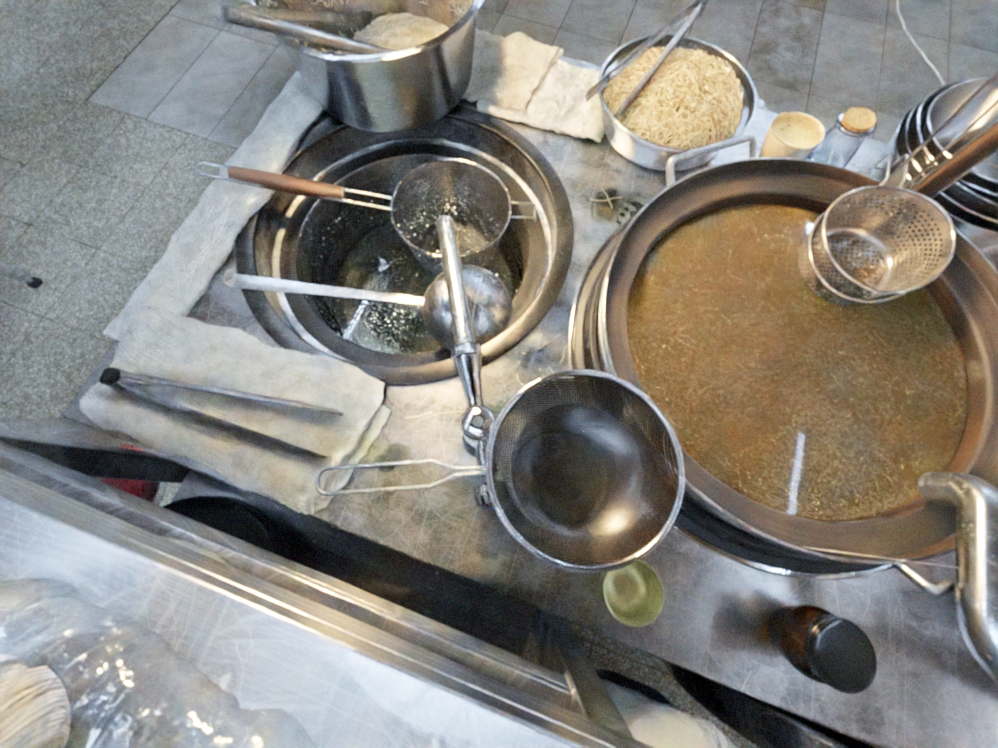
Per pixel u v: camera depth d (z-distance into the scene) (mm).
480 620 630
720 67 664
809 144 679
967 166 485
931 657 485
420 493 534
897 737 460
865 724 464
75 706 158
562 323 612
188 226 639
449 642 344
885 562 433
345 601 352
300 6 700
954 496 432
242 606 170
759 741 567
